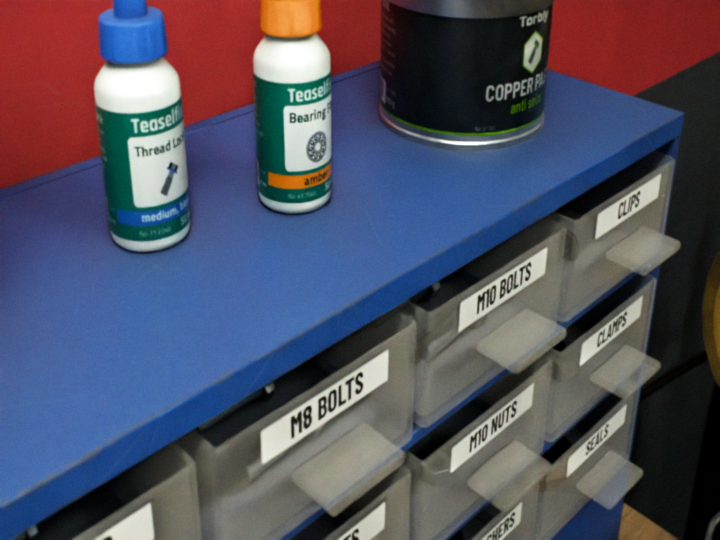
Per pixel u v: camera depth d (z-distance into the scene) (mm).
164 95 359
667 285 1178
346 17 614
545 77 493
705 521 1523
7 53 450
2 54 448
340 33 614
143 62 356
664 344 1231
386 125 502
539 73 481
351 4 614
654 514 1411
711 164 1169
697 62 1048
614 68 908
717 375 760
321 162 407
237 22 548
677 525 1518
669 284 1182
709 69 1079
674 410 1339
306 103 391
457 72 461
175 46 520
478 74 461
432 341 444
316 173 407
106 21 349
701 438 1477
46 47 464
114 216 377
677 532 1530
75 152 493
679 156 1088
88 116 492
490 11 447
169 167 371
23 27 452
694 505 1558
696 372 1363
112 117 357
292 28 382
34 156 476
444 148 478
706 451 1518
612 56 898
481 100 466
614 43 893
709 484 1497
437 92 468
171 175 373
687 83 1045
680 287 1214
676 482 1446
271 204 412
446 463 482
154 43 354
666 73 997
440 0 449
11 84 456
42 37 460
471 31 452
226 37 545
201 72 539
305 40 388
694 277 1242
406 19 465
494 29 452
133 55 351
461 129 473
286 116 392
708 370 1403
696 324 1302
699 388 1396
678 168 1096
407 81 477
